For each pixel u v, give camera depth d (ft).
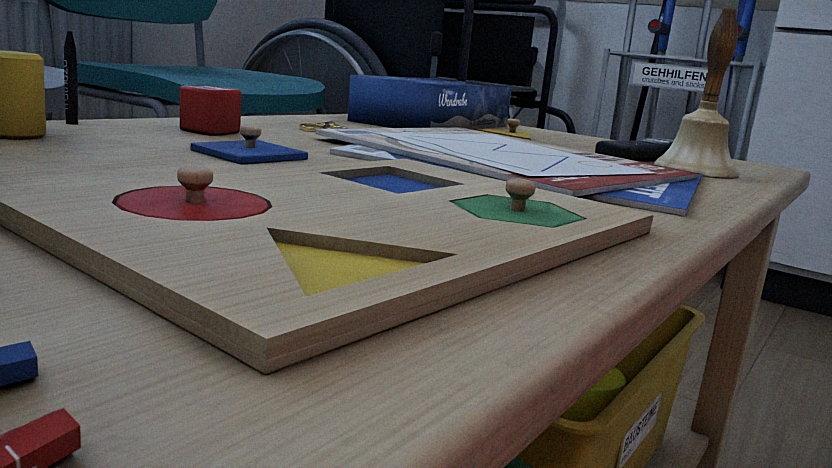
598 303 0.874
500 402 0.602
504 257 0.906
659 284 0.995
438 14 5.115
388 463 0.490
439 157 1.759
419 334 0.721
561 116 6.254
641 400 2.129
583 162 1.931
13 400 0.520
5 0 4.857
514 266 0.907
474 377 0.636
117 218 0.903
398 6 5.309
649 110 6.849
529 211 1.206
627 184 1.664
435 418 0.557
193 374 0.588
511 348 0.709
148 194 1.049
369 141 1.926
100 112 5.641
